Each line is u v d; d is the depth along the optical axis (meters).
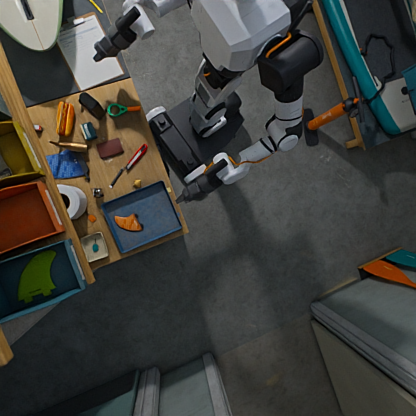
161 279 1.999
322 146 2.227
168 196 1.208
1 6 0.932
